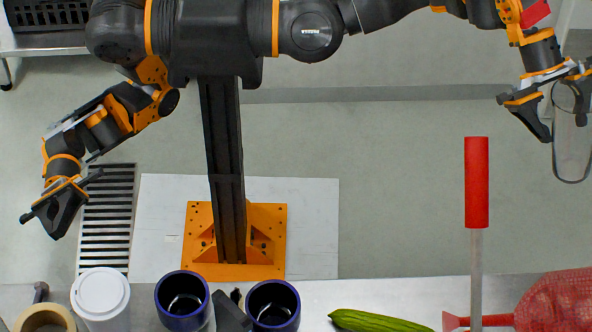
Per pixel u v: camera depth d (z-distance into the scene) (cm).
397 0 158.8
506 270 270.8
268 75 293.9
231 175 190.5
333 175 288.9
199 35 155.8
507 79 297.4
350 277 270.1
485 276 167.1
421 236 277.2
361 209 282.3
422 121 299.8
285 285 158.4
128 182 287.9
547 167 290.1
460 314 163.2
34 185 287.4
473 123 299.3
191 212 224.4
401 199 284.1
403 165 290.7
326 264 217.9
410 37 282.2
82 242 278.0
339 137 296.5
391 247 275.3
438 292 165.5
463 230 278.2
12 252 274.7
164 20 157.9
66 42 294.5
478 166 123.0
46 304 159.1
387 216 281.0
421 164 290.9
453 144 294.9
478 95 302.7
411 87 299.2
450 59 289.9
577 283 163.1
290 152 293.5
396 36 281.7
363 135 296.9
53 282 269.4
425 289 165.9
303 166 290.7
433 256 273.6
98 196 286.7
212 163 187.9
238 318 147.6
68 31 297.0
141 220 224.5
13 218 281.0
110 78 309.9
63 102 304.7
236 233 208.9
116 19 157.2
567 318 152.1
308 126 298.9
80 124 170.6
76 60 314.3
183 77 163.9
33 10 289.5
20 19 295.9
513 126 298.6
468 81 297.9
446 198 284.2
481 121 299.7
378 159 292.0
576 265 271.4
